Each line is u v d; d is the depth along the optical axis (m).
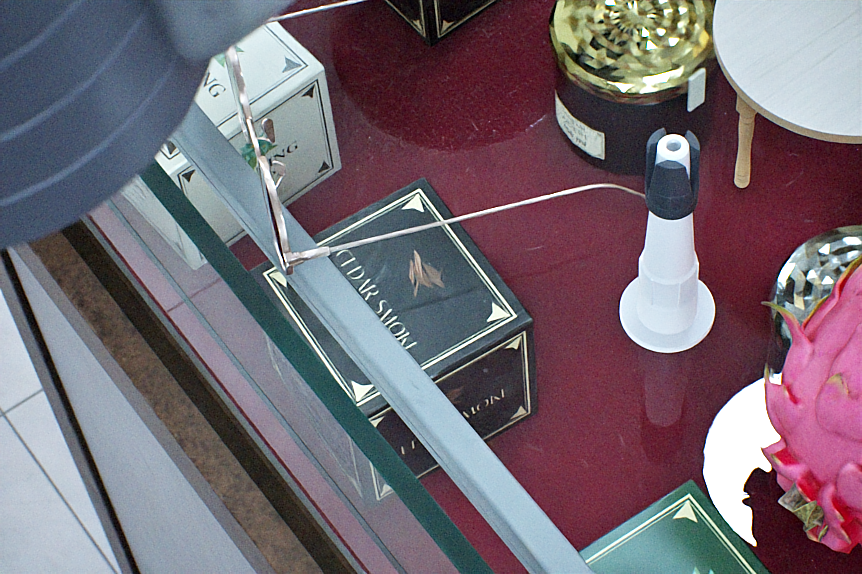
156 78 0.347
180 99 0.358
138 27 0.333
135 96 0.343
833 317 0.752
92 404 1.353
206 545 1.260
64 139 0.337
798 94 0.807
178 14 0.336
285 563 1.065
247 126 0.878
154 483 1.307
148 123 0.352
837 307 0.755
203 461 1.098
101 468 1.502
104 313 1.148
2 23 0.305
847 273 0.776
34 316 1.363
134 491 1.413
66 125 0.334
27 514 1.807
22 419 1.855
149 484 1.329
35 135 0.331
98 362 1.189
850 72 0.811
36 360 1.434
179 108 0.359
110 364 1.154
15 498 1.816
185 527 1.296
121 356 1.133
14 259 1.294
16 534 1.798
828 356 0.748
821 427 0.741
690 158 0.764
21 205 0.346
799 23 0.825
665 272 0.809
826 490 0.748
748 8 0.830
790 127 0.804
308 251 0.841
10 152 0.332
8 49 0.311
